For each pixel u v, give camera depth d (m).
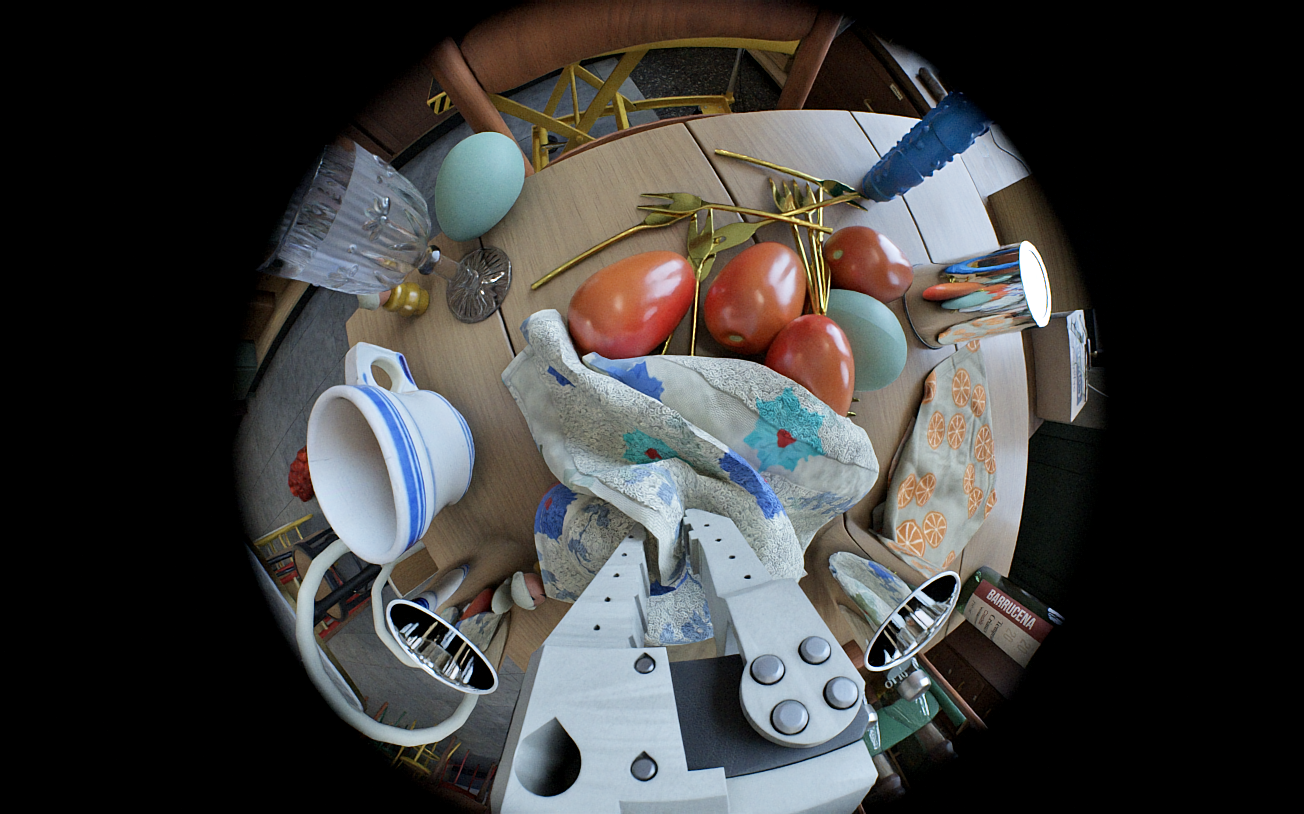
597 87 0.524
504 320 0.169
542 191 0.154
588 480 0.110
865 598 0.123
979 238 0.163
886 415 0.186
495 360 0.171
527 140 0.756
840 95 0.493
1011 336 0.180
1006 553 0.231
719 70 0.714
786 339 0.116
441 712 1.268
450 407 0.154
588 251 0.159
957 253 0.166
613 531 0.110
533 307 0.167
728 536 0.091
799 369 0.113
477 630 0.104
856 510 0.197
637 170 0.155
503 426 0.178
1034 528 0.710
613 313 0.120
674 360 0.124
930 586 0.125
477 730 1.301
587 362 0.125
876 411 0.186
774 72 0.644
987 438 0.195
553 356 0.118
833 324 0.107
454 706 1.235
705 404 0.119
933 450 0.189
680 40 0.232
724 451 0.108
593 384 0.114
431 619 0.125
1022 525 0.791
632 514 0.097
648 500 0.097
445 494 0.135
